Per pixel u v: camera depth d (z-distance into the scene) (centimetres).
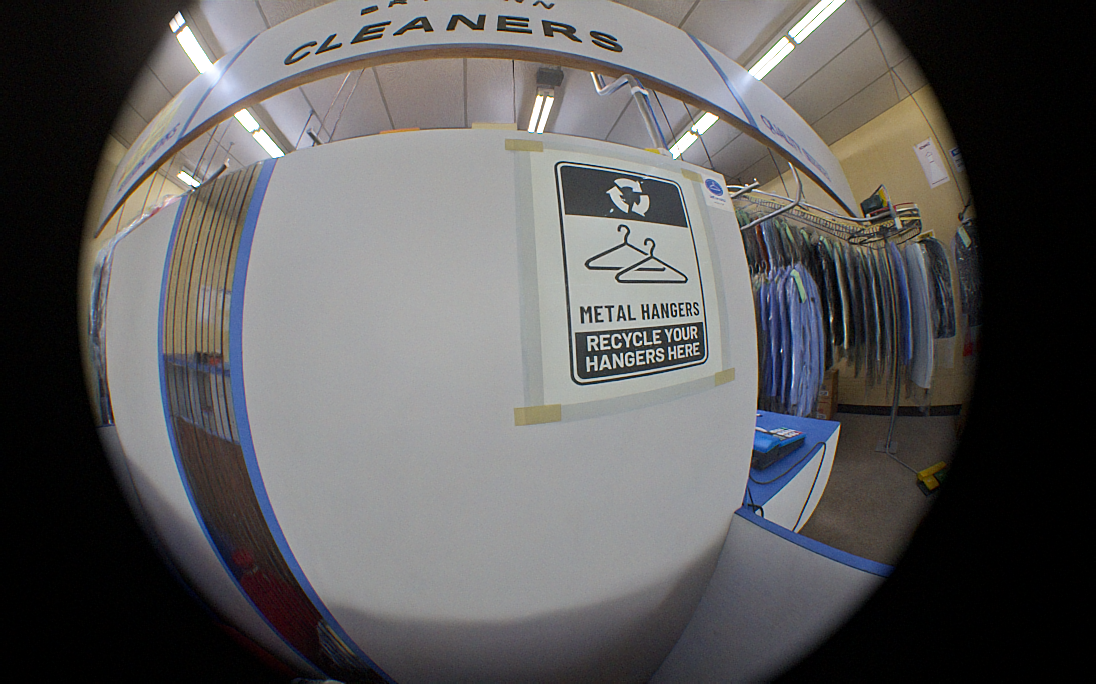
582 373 21.7
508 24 48.0
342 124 145.2
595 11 59.4
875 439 60.1
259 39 33.2
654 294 24.1
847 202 94.9
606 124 182.6
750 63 87.6
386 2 44.8
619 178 25.7
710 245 26.9
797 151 74.1
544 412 20.6
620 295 23.4
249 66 31.7
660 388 22.8
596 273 23.3
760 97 76.3
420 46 42.7
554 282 22.5
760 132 65.2
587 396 21.4
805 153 78.3
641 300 23.8
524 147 24.2
